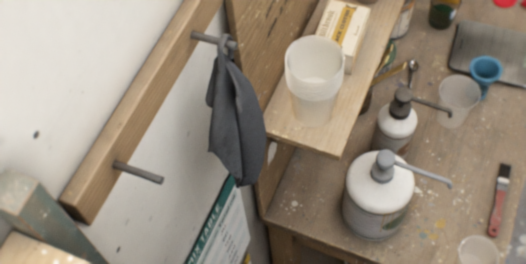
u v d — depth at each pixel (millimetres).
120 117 700
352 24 1264
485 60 1660
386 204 1375
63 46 581
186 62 804
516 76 1741
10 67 520
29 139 577
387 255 1523
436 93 1750
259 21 1030
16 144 561
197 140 1008
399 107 1465
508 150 1646
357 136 1696
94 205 691
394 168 1370
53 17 553
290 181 1640
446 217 1563
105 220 783
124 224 842
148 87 723
